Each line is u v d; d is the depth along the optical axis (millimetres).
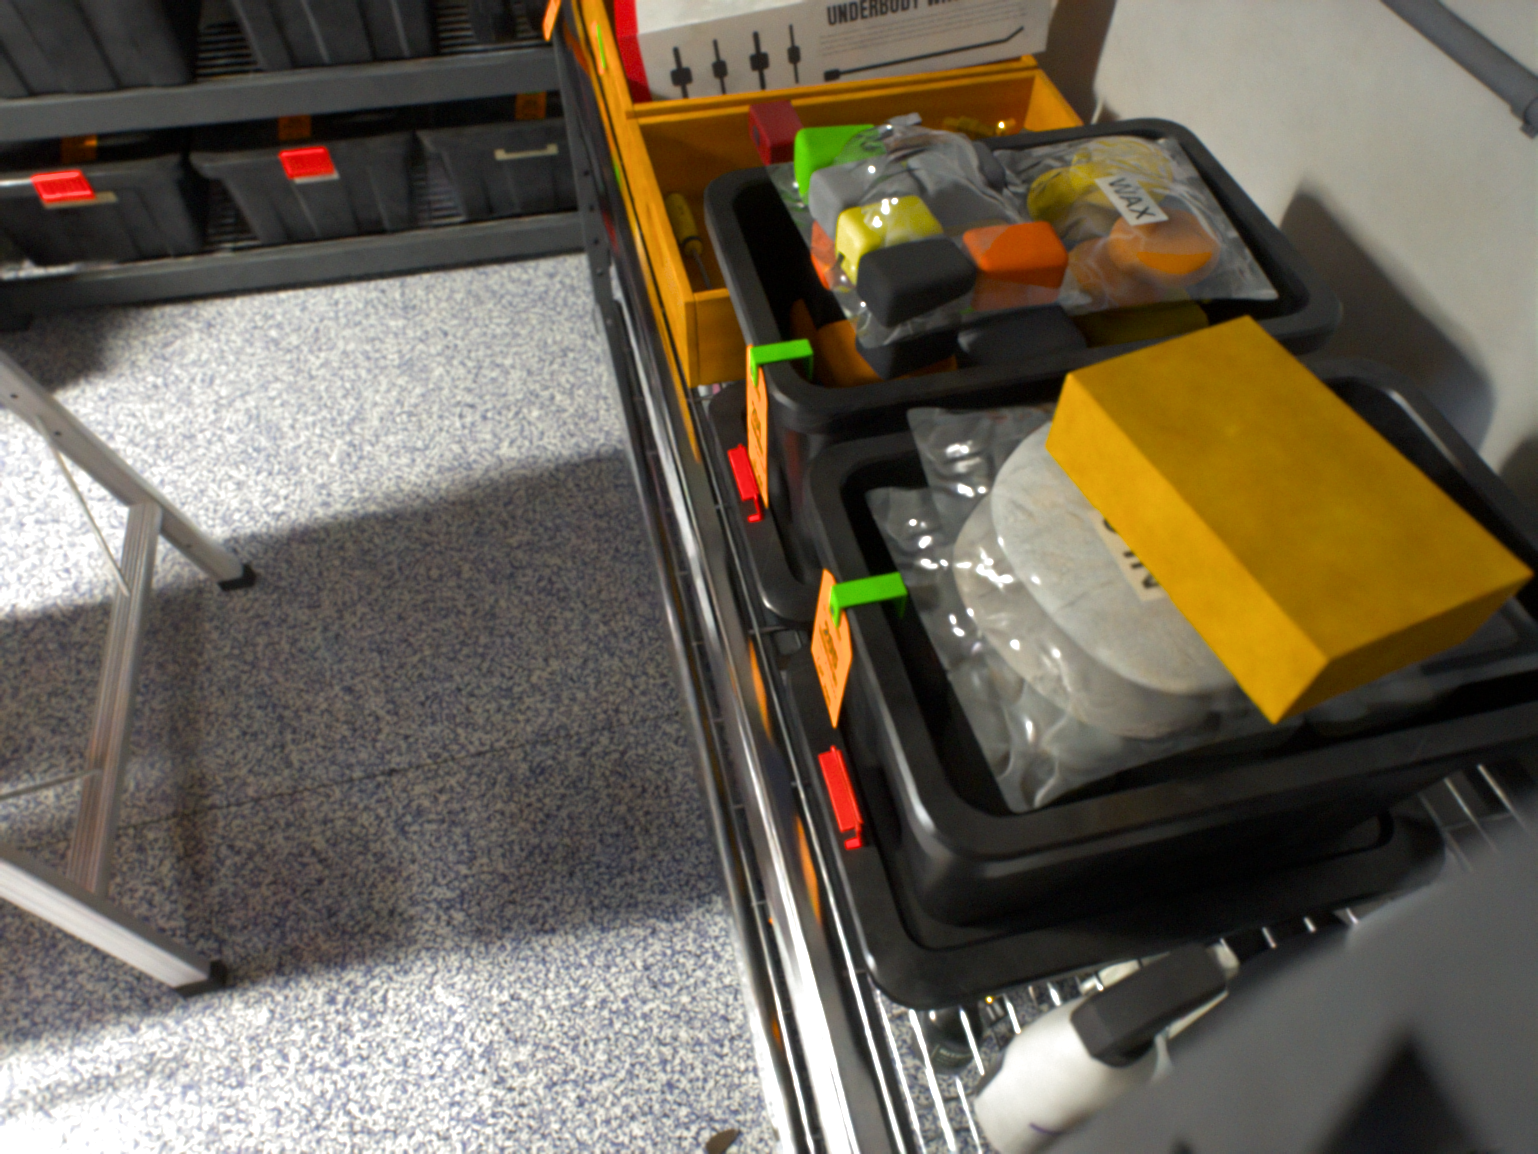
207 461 2039
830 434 742
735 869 1467
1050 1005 1455
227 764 1654
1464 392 861
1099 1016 481
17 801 1614
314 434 2088
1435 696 630
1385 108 889
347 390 2165
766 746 827
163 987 1453
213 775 1643
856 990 716
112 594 1847
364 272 2340
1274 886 744
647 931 1506
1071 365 719
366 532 1940
